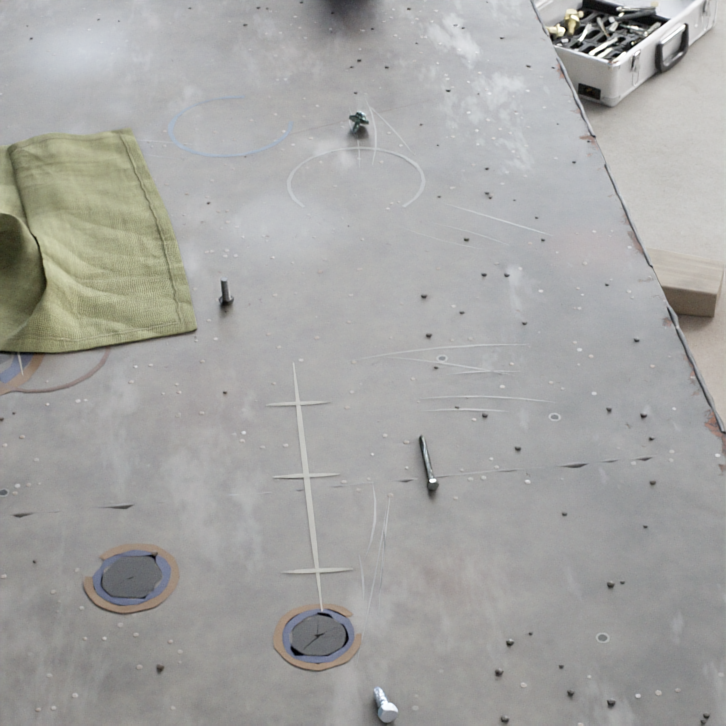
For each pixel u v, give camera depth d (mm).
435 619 726
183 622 730
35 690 699
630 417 837
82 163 1064
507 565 752
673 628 716
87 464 821
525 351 886
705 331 2459
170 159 1070
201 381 874
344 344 897
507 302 925
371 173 1047
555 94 1128
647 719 674
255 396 862
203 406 856
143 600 741
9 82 1171
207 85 1155
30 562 764
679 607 726
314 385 868
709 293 2455
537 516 779
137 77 1170
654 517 775
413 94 1134
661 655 703
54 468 819
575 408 845
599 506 783
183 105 1132
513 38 1202
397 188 1031
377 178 1042
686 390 854
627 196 2784
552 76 1150
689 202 2763
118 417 851
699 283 2474
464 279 945
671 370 868
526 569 750
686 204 2758
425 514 783
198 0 1275
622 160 2885
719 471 801
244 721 682
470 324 908
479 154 1063
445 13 1241
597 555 756
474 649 710
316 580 749
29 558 766
